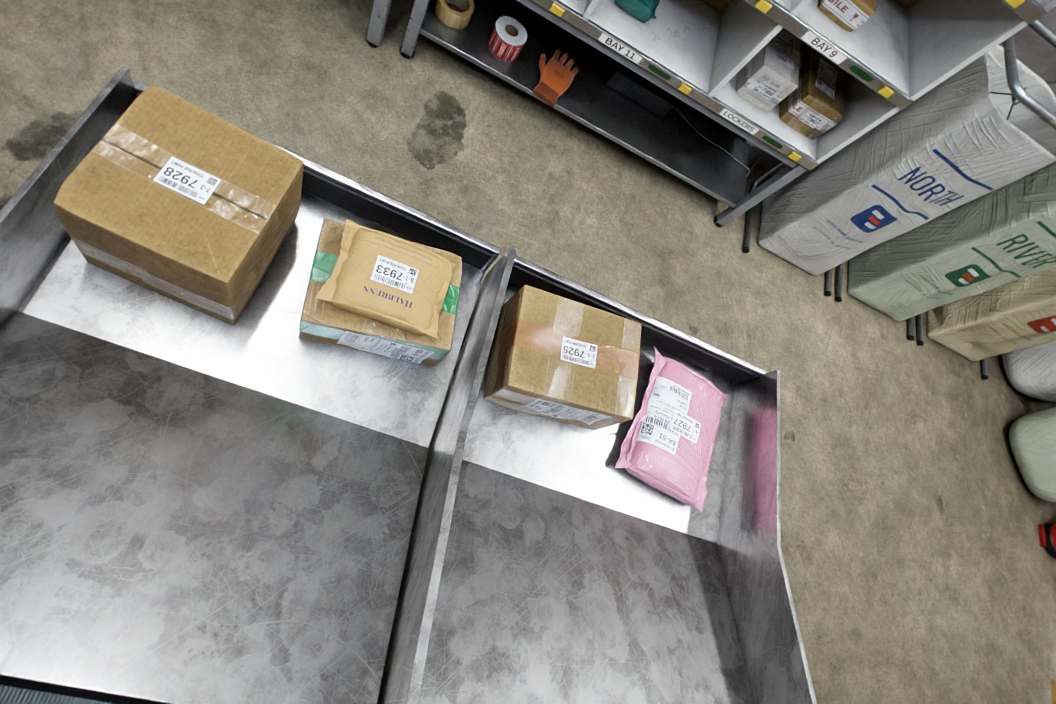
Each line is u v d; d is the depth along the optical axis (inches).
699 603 36.38
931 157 66.20
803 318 87.66
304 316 30.12
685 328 77.51
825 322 89.47
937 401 95.44
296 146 62.18
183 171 27.08
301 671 23.70
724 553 39.85
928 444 91.46
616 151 81.36
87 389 27.18
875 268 90.81
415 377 35.27
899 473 86.83
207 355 30.95
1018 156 62.58
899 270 85.99
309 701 23.14
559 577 32.71
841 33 58.13
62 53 55.17
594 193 77.55
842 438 83.93
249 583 24.96
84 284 29.54
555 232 73.11
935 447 91.96
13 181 50.63
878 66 59.34
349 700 23.82
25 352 26.96
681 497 39.09
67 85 54.56
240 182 27.98
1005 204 74.44
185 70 59.55
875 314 95.11
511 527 33.43
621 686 30.04
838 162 77.33
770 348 83.01
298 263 34.29
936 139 64.61
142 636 21.99
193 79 59.63
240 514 26.70
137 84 30.47
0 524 22.21
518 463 36.45
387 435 33.59
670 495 39.37
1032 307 85.82
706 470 40.93
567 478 37.54
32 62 53.88
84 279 29.60
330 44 67.35
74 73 55.11
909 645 78.17
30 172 51.35
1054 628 91.59
